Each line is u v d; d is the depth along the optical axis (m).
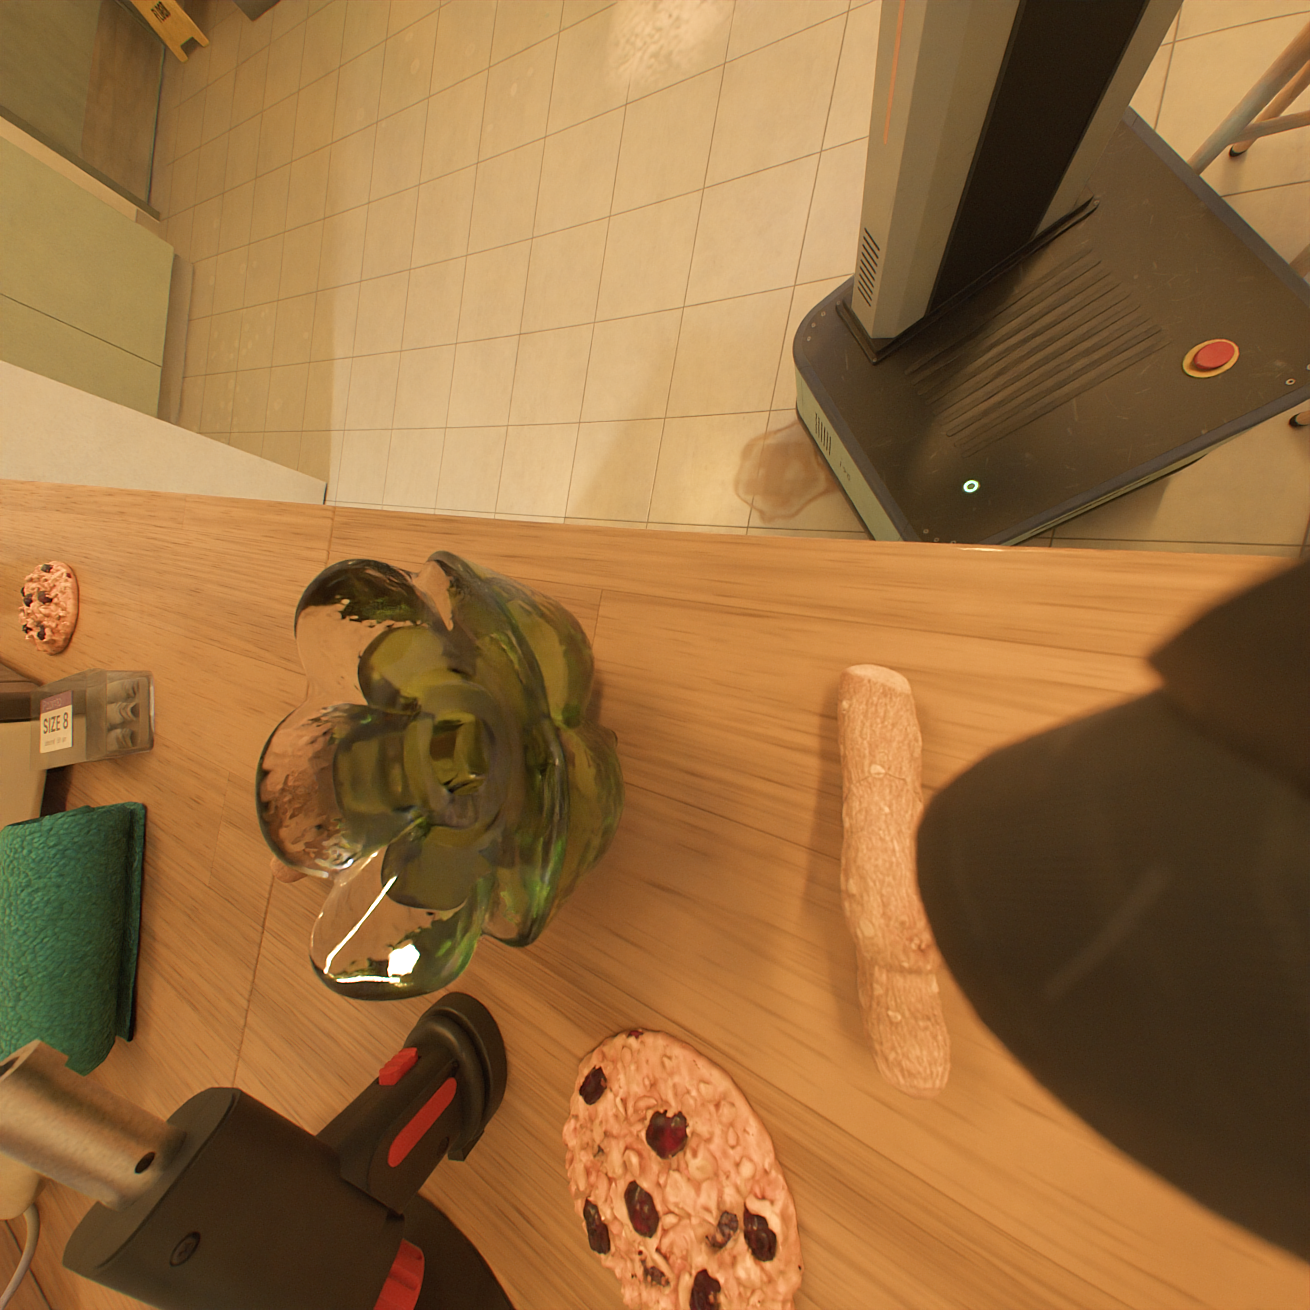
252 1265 0.100
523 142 1.372
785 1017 0.120
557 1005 0.151
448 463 1.470
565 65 1.314
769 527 1.009
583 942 0.148
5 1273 0.313
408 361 1.567
